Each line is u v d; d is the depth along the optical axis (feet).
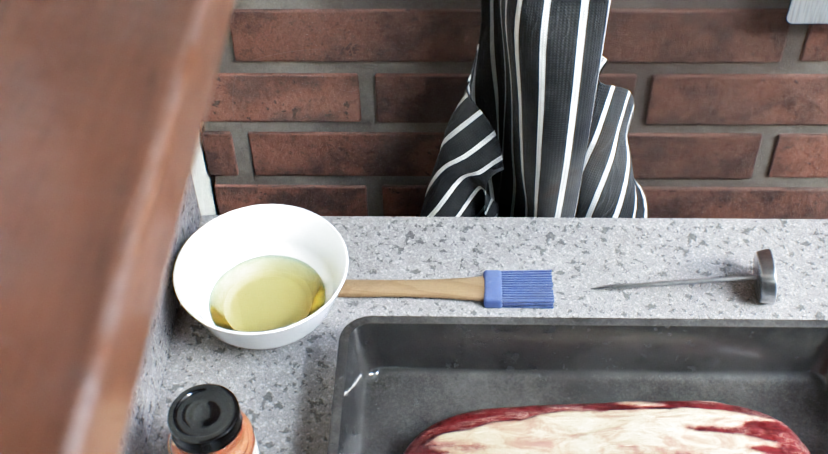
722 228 3.222
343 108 3.429
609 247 3.178
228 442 2.439
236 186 3.684
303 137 3.519
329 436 2.556
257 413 2.802
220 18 0.801
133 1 0.755
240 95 3.404
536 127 3.022
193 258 2.966
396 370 2.867
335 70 3.336
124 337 0.575
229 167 3.614
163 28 0.733
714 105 3.363
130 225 0.606
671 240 3.193
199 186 3.546
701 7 3.115
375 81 3.346
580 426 2.617
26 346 0.547
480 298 3.023
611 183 3.284
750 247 3.167
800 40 3.210
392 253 3.179
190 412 2.459
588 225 3.242
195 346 2.956
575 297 3.049
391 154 3.560
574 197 3.241
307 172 3.627
